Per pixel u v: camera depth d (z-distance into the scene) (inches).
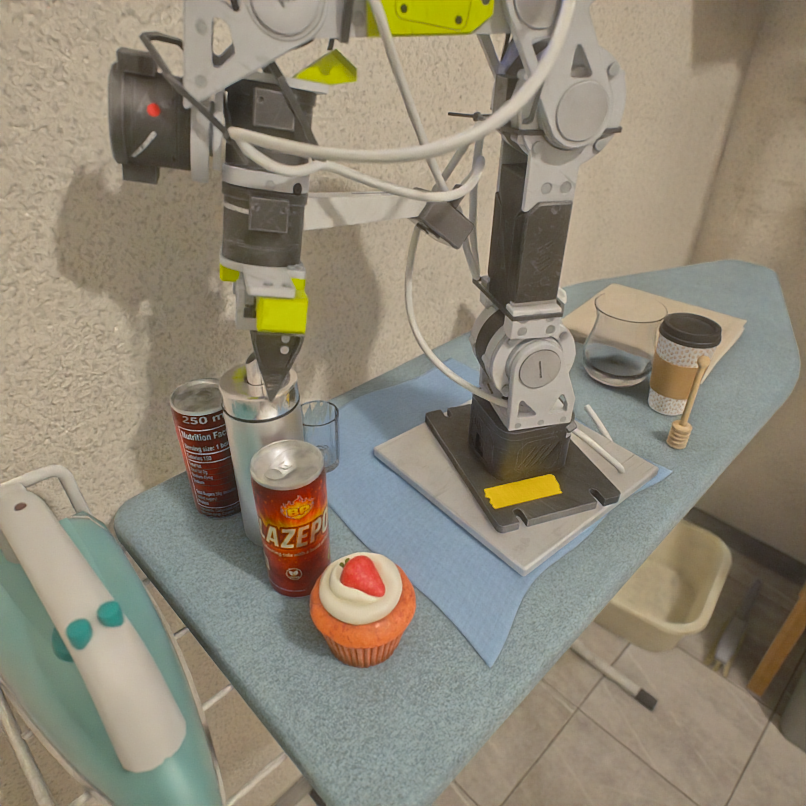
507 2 13.87
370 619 15.83
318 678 16.87
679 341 25.28
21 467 20.20
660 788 46.53
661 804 45.61
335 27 13.64
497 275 19.83
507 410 21.05
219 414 19.47
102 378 20.92
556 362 20.01
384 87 24.28
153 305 21.14
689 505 23.37
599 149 16.72
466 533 21.42
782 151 49.44
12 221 17.10
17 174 16.72
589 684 53.41
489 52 16.94
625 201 43.28
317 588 16.99
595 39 14.77
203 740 15.19
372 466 24.32
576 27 14.51
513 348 19.98
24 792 26.20
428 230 18.06
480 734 15.87
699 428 26.89
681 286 39.88
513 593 19.29
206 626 18.23
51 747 15.68
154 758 13.09
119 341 20.81
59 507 21.79
